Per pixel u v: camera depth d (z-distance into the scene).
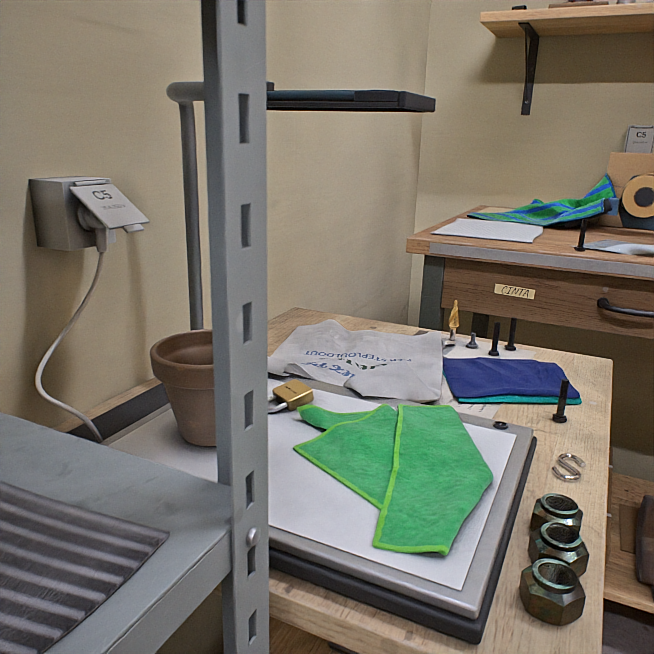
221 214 0.312
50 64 0.616
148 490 0.355
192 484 0.362
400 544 0.458
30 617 0.256
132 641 0.262
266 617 0.380
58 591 0.270
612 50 1.517
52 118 0.628
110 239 0.664
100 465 0.380
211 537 0.316
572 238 1.205
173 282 0.851
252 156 0.282
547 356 0.967
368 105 0.448
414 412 0.675
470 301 1.180
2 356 0.620
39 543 0.301
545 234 1.247
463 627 0.404
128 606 0.268
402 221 1.755
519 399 0.786
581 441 0.696
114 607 0.268
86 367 0.727
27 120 0.602
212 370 0.543
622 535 1.450
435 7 1.672
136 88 0.728
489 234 1.196
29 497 0.338
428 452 0.579
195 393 0.558
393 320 1.831
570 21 1.367
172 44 0.772
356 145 1.361
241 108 0.289
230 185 0.269
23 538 0.304
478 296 1.171
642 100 1.518
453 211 1.807
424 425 0.634
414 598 0.422
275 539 0.467
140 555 0.295
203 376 0.543
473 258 1.116
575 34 1.529
